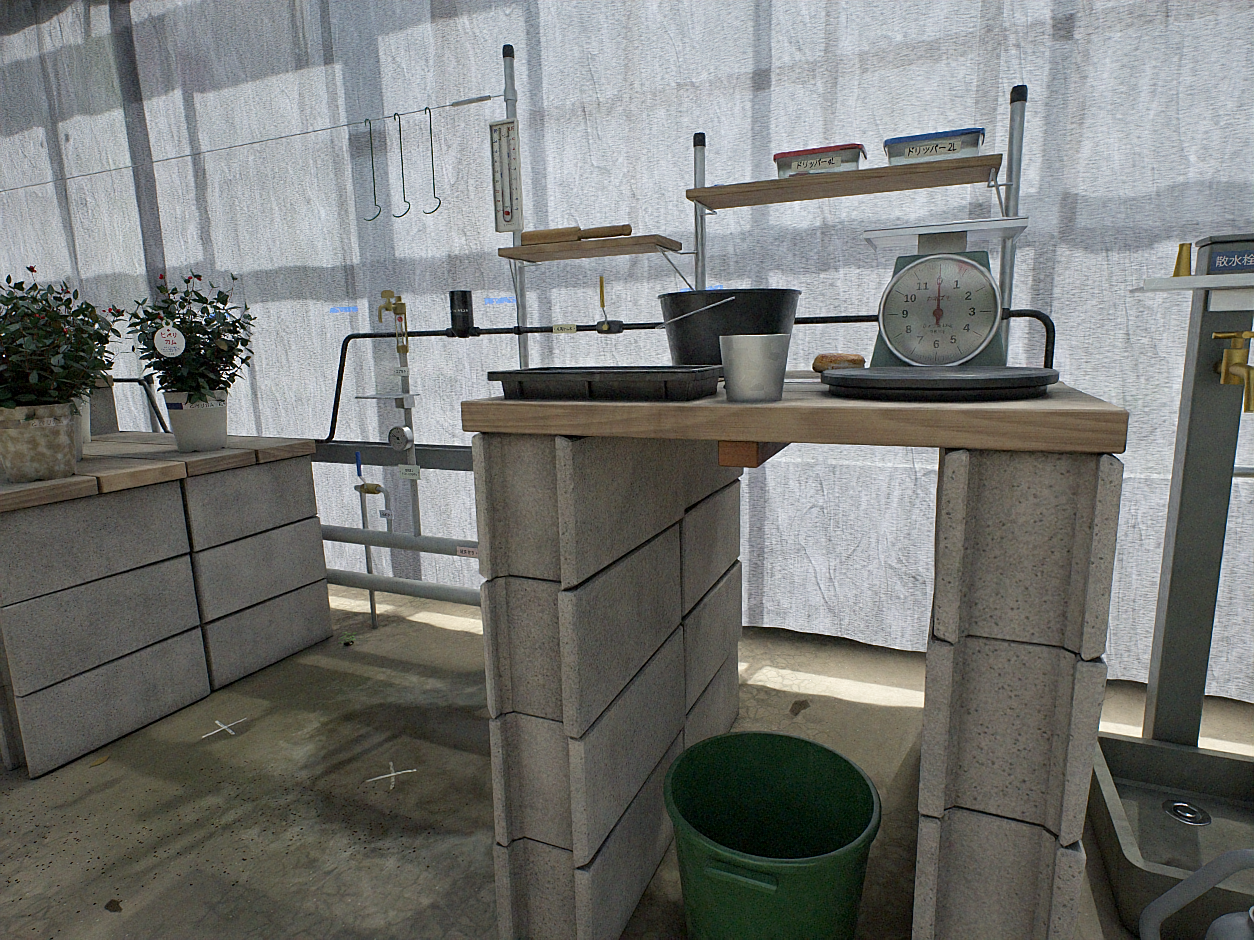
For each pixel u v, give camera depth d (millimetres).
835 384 779
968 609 691
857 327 1641
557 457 819
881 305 1073
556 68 1820
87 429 2095
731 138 1674
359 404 2290
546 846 963
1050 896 693
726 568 1471
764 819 1142
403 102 2028
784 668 1870
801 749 1112
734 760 1132
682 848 953
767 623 1849
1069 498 641
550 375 832
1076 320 1473
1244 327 1146
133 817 1333
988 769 712
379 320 1838
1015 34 1430
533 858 975
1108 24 1364
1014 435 629
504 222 1735
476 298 2043
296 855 1222
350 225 2174
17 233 2848
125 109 2462
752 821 1144
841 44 1551
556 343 1958
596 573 913
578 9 1765
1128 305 1425
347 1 2038
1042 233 1480
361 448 2122
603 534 908
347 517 2397
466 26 1906
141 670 1636
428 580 2307
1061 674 667
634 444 983
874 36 1525
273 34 2169
